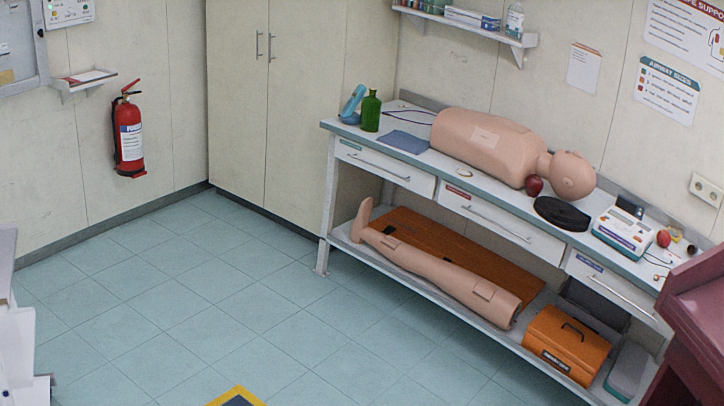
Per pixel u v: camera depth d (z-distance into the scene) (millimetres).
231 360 2575
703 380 1139
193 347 2646
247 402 2354
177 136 3328
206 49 3083
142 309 2856
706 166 1558
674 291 1195
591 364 1971
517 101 2216
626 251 1649
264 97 2879
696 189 1635
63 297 2959
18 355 1960
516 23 1877
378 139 2293
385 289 2898
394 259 2626
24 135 2732
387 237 2654
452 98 2497
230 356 2593
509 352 2528
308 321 2739
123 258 3181
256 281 2978
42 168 2904
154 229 3384
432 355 2538
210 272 3049
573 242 1750
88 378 2540
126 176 3088
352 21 2277
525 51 2037
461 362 2496
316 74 2543
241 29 2732
